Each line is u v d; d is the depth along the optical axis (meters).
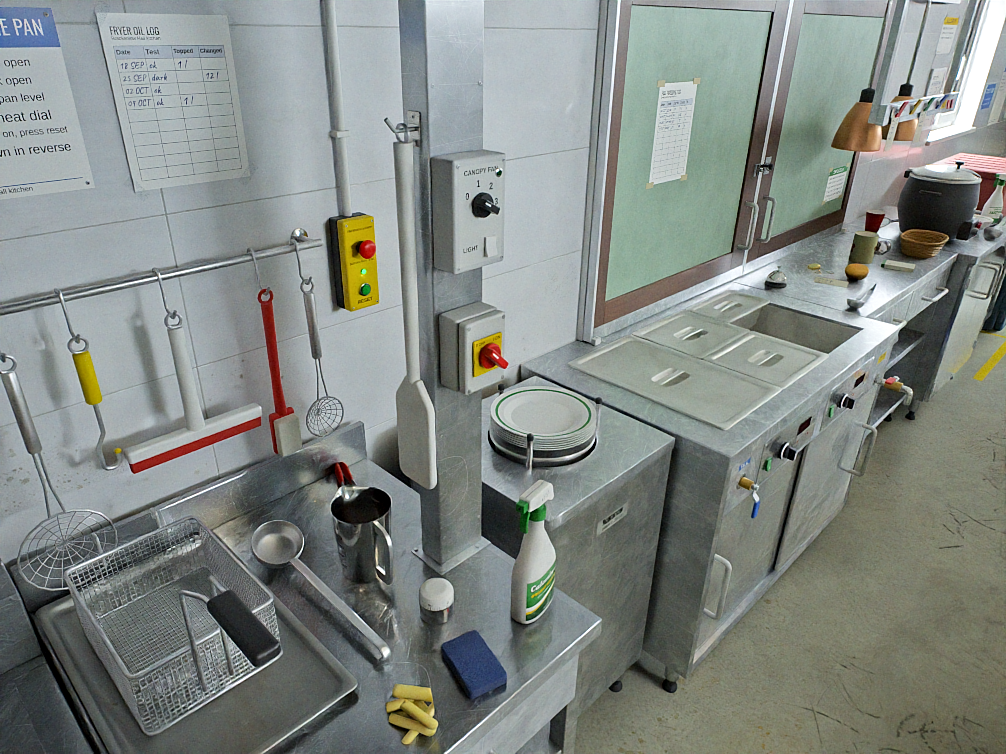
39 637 1.228
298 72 1.323
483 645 1.182
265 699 1.103
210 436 1.332
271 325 1.347
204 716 1.075
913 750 1.979
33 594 1.247
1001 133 5.543
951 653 2.289
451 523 1.355
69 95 1.075
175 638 1.209
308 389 1.585
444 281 1.127
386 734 1.053
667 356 2.172
